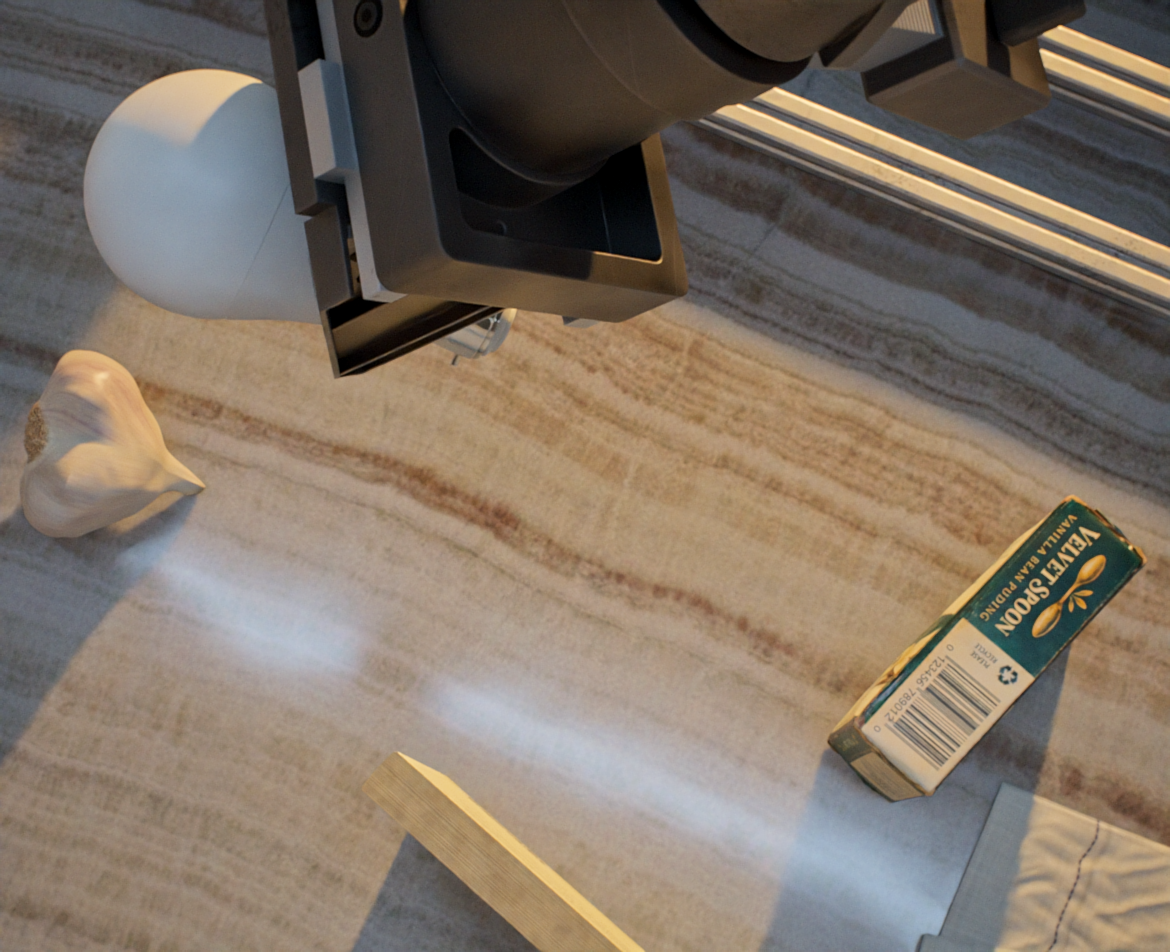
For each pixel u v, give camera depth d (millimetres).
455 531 722
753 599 716
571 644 713
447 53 355
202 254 432
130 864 699
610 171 406
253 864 699
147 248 433
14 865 700
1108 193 745
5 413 733
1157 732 704
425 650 713
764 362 734
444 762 705
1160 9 760
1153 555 717
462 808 529
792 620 714
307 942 693
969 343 734
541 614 716
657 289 391
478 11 348
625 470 726
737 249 743
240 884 697
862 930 691
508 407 731
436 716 709
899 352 734
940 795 700
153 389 735
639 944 691
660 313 738
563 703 709
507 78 351
